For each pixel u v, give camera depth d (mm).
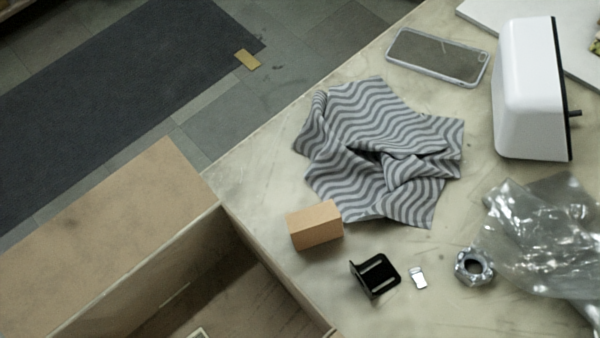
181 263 680
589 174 753
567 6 890
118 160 1970
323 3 2241
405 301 696
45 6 2426
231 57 2149
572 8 887
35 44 2314
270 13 2247
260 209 784
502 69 702
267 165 819
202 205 645
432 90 853
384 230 747
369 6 2204
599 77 815
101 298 608
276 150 831
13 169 2000
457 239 728
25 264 594
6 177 1985
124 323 683
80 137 2038
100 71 2190
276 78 2074
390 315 689
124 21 2316
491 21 893
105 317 640
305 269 732
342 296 708
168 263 657
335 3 2234
